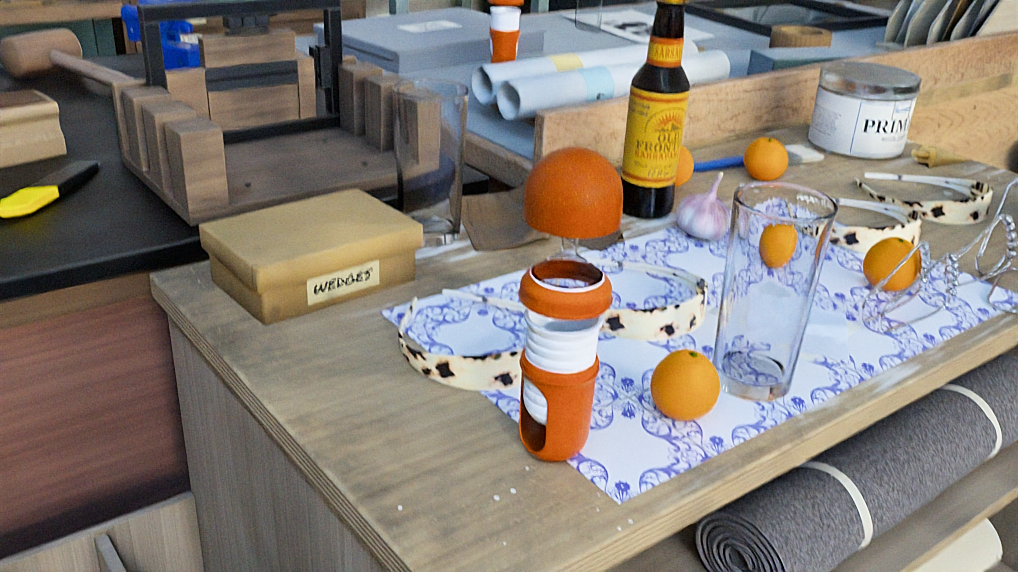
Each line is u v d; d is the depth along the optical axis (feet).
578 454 2.053
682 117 3.145
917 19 5.949
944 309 2.775
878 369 2.445
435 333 2.494
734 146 4.092
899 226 3.083
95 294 2.868
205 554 3.130
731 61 5.566
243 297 2.543
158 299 2.704
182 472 3.412
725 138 4.295
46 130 3.507
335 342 2.431
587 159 1.730
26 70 4.404
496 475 1.977
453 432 2.106
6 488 3.023
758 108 4.358
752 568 2.882
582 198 1.706
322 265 2.514
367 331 2.491
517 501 1.906
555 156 1.745
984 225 3.405
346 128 3.836
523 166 3.759
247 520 2.618
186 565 3.148
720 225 3.073
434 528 1.822
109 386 3.102
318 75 3.764
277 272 2.429
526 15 6.533
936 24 5.832
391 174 3.436
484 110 4.389
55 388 2.991
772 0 7.387
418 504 1.882
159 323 3.123
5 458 2.981
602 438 2.110
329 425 2.106
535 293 1.825
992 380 3.672
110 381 3.097
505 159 3.845
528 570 1.734
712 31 6.344
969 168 3.986
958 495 3.469
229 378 2.337
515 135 4.073
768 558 2.811
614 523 1.862
